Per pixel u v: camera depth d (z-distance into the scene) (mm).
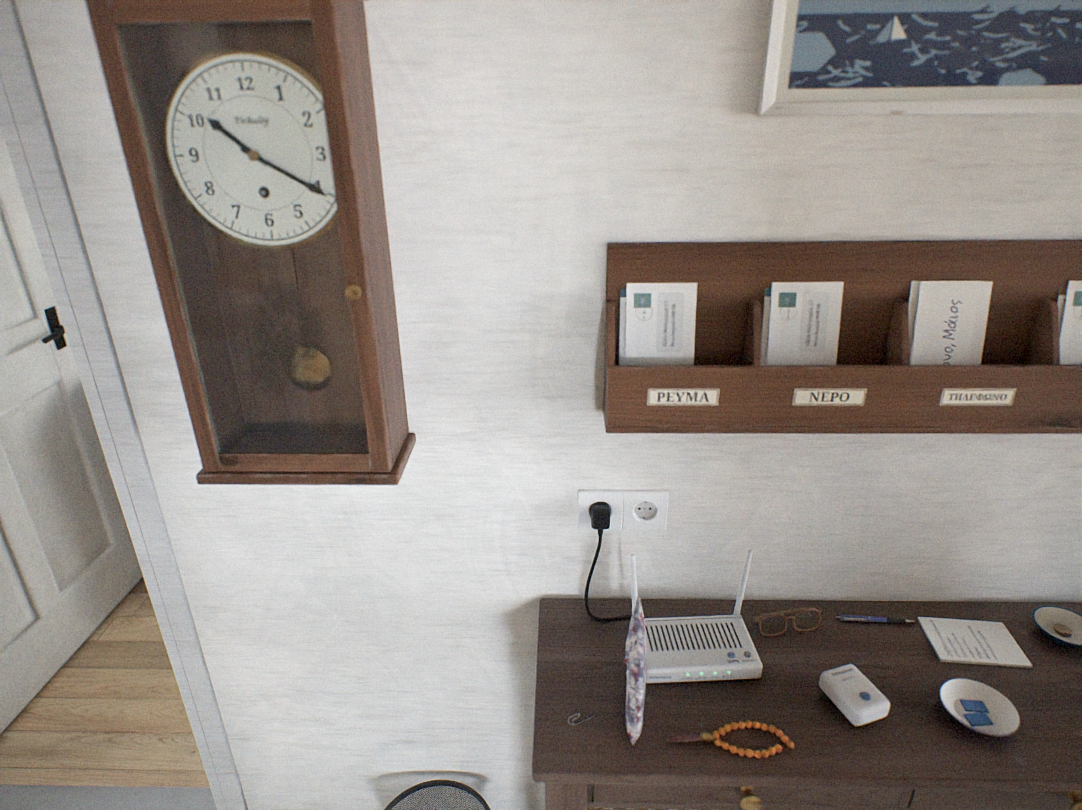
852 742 1044
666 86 974
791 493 1248
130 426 1213
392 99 990
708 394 1075
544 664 1192
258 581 1366
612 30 946
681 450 1217
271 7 816
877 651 1209
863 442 1201
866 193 1027
